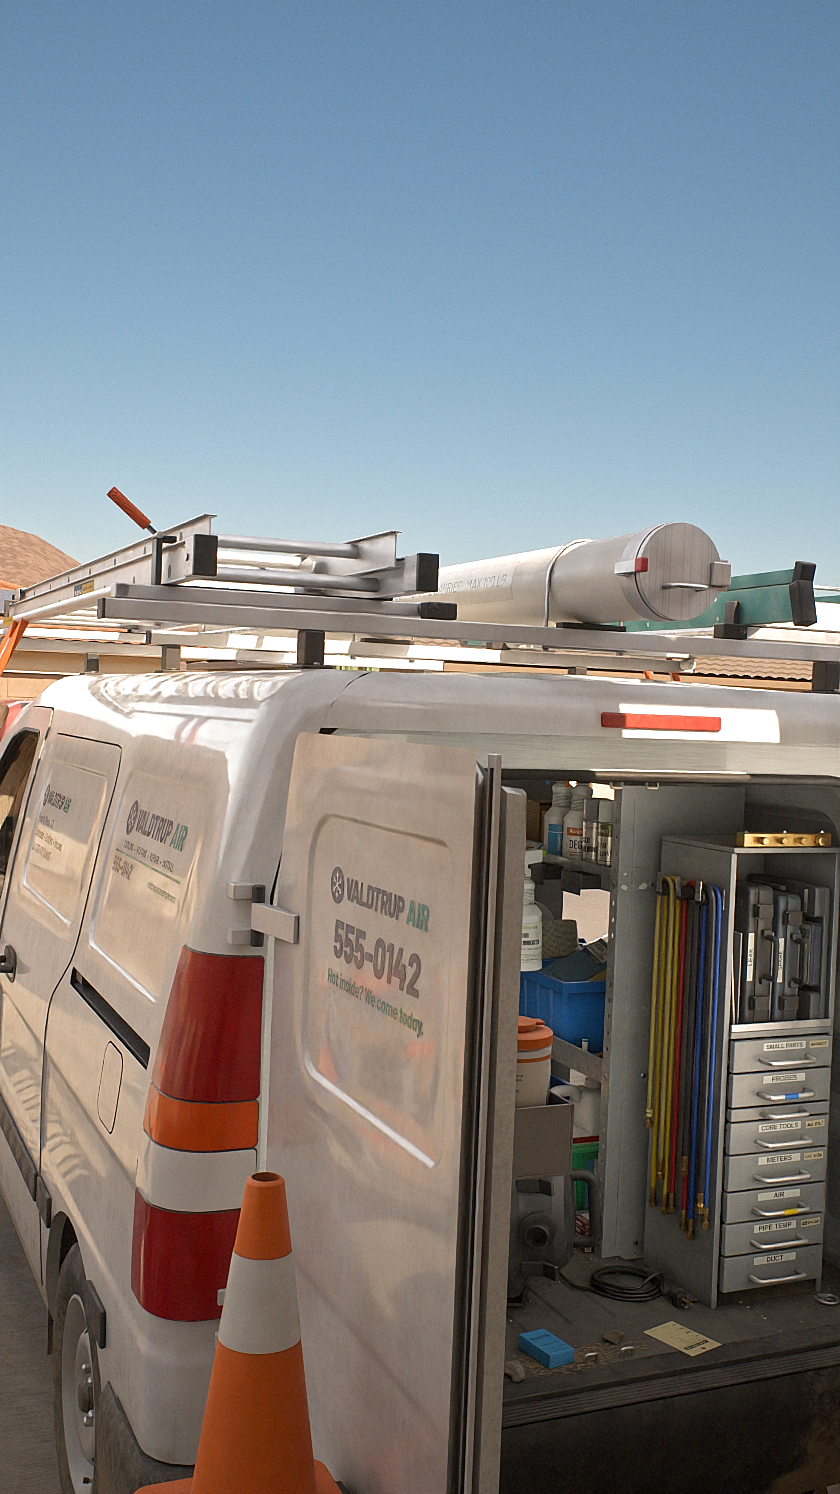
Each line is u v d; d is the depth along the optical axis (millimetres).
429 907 1752
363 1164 1913
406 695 2440
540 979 3567
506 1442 2494
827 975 3103
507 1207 1652
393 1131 1835
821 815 3205
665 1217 3165
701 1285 3034
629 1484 2594
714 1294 3002
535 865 3480
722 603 3139
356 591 2840
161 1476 2313
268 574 2641
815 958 3083
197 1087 2319
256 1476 1727
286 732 2359
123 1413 2503
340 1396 1984
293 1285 1781
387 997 1869
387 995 1869
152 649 4712
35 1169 3407
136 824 2966
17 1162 3637
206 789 2532
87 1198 2859
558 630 2826
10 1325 4064
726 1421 2675
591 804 3394
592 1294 3053
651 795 3260
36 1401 3635
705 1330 2896
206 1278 2322
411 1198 1763
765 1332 2897
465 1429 1640
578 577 2767
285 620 2597
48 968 3444
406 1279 1770
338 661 4977
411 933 1802
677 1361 2752
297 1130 2167
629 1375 2686
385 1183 1841
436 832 1722
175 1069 2343
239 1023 2328
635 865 3250
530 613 3000
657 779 2713
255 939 2304
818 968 3087
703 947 3035
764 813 3431
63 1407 3175
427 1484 1709
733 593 3099
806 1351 2846
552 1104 1808
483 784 1643
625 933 3247
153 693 3225
